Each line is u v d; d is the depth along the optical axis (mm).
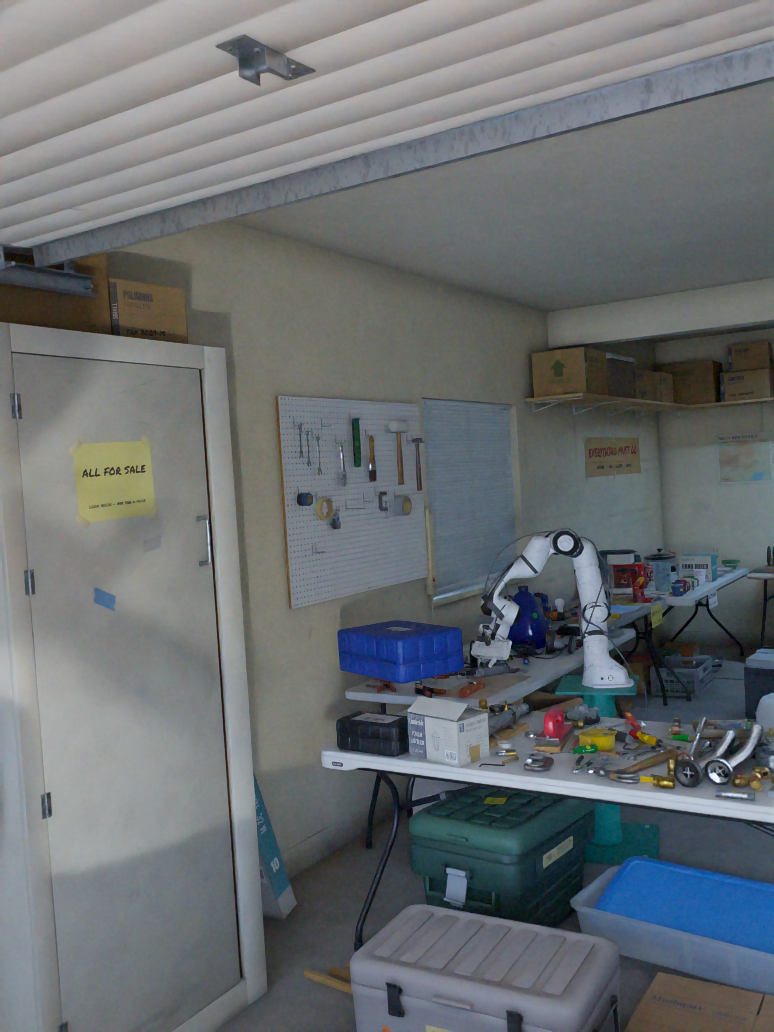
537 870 3297
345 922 3666
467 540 5651
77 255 2320
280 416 4101
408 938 2727
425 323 5218
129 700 2731
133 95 1465
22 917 2470
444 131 1754
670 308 6186
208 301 3780
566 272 5307
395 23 1286
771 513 8296
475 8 1261
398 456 4777
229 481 3112
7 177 1815
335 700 4421
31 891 2443
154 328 3003
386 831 4581
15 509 2433
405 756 3244
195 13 1221
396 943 2695
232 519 3119
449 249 4595
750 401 7900
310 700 4262
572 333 6550
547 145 3194
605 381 6503
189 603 2943
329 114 1617
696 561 7333
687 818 4517
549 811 3434
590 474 7247
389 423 4752
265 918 3740
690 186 3775
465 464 5662
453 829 3339
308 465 4204
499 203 3854
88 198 2004
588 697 4211
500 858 3224
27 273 2519
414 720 3219
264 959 3192
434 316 5304
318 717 4309
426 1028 2515
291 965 3364
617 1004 2558
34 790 2457
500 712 3441
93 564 2636
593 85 1585
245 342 3960
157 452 2849
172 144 1704
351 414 4552
